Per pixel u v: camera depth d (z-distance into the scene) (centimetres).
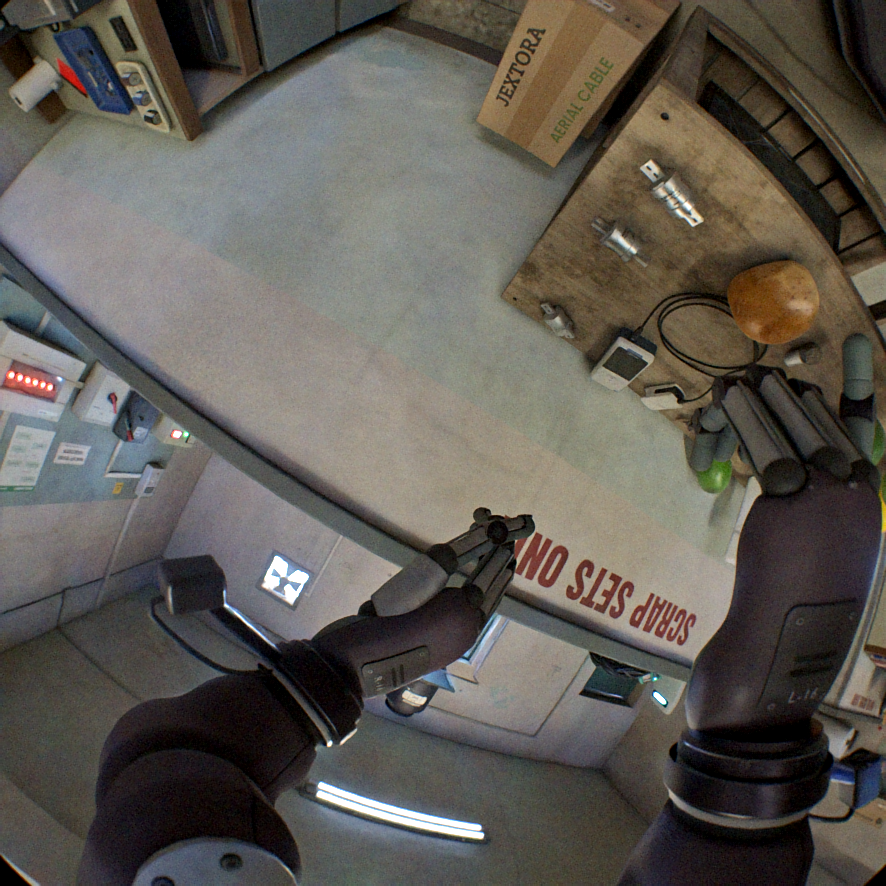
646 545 52.9
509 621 277.8
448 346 50.4
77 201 40.5
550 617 46.6
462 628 19.7
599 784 242.5
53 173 39.0
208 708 11.0
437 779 192.6
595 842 152.1
